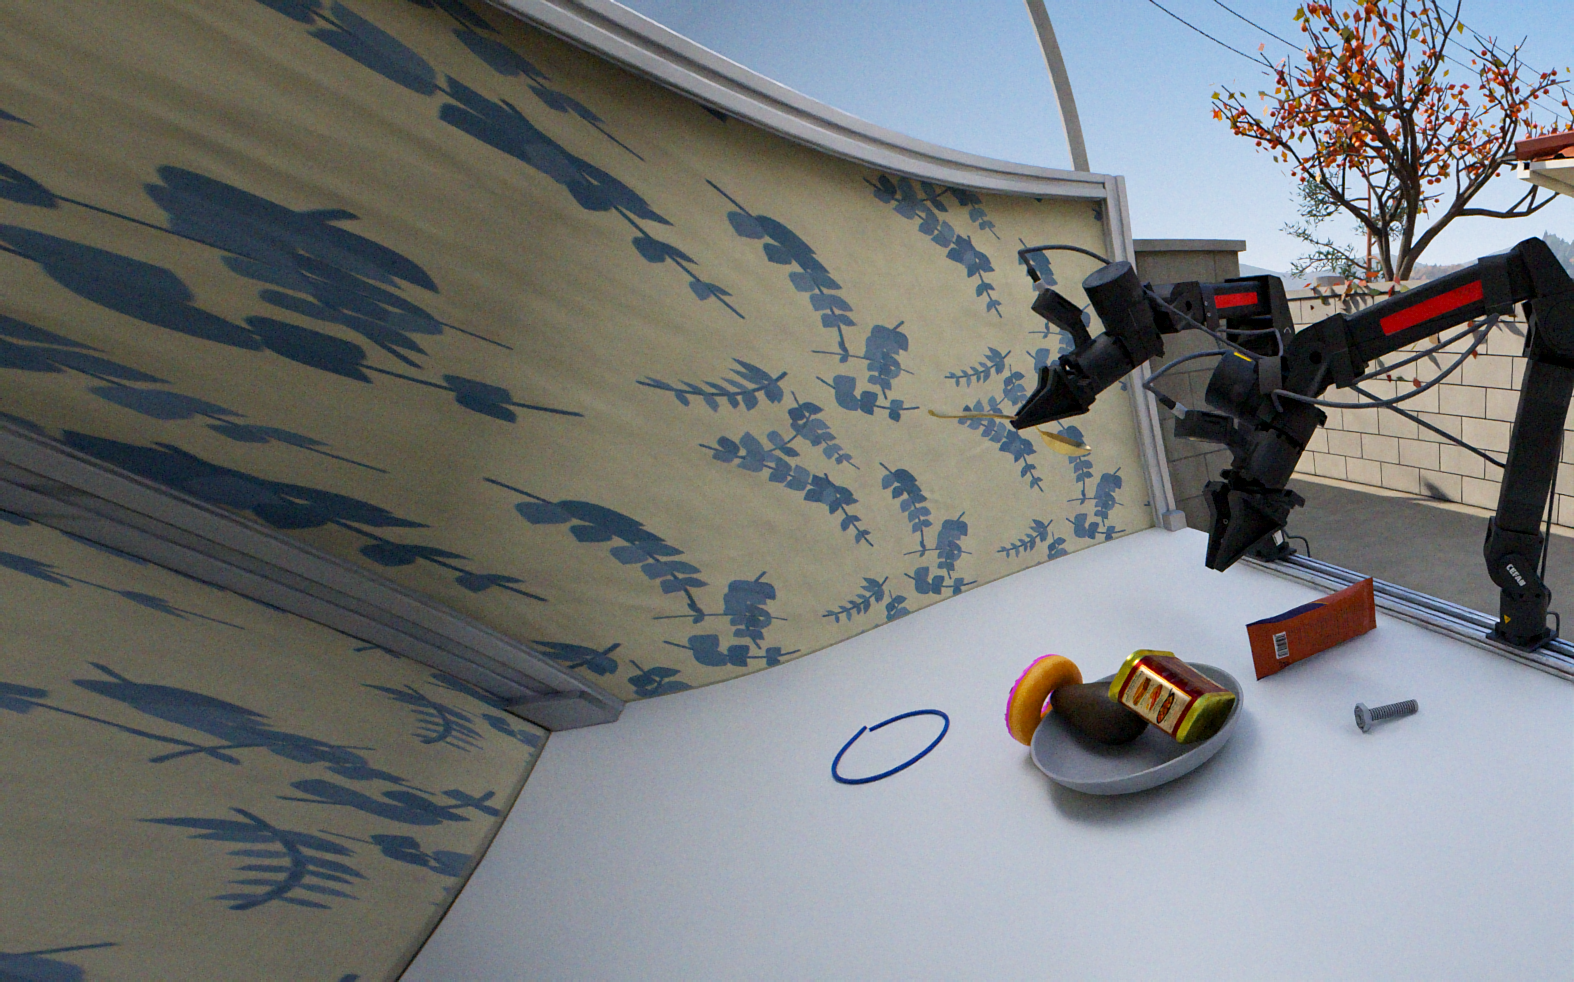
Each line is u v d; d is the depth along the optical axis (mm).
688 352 600
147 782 376
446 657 559
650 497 612
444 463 546
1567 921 474
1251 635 706
